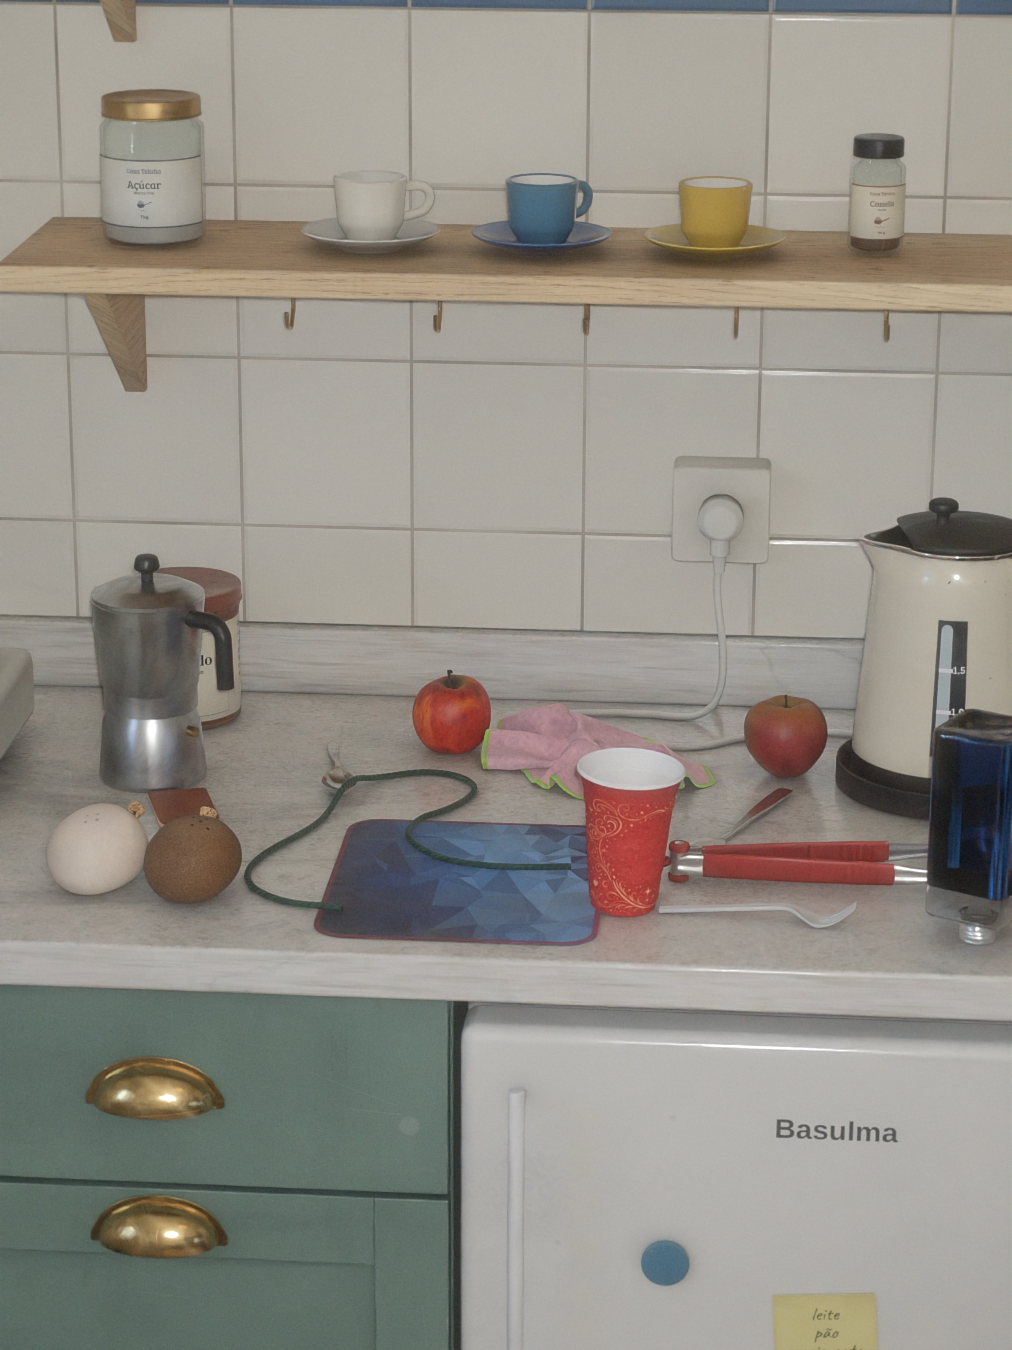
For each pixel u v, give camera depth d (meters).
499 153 2.778
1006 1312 2.424
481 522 2.881
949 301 2.567
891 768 2.644
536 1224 2.433
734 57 2.738
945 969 2.345
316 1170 2.447
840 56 2.730
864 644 2.671
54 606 2.937
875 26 2.720
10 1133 2.458
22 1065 2.440
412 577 2.901
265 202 2.808
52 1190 2.470
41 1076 2.441
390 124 2.778
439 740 2.757
